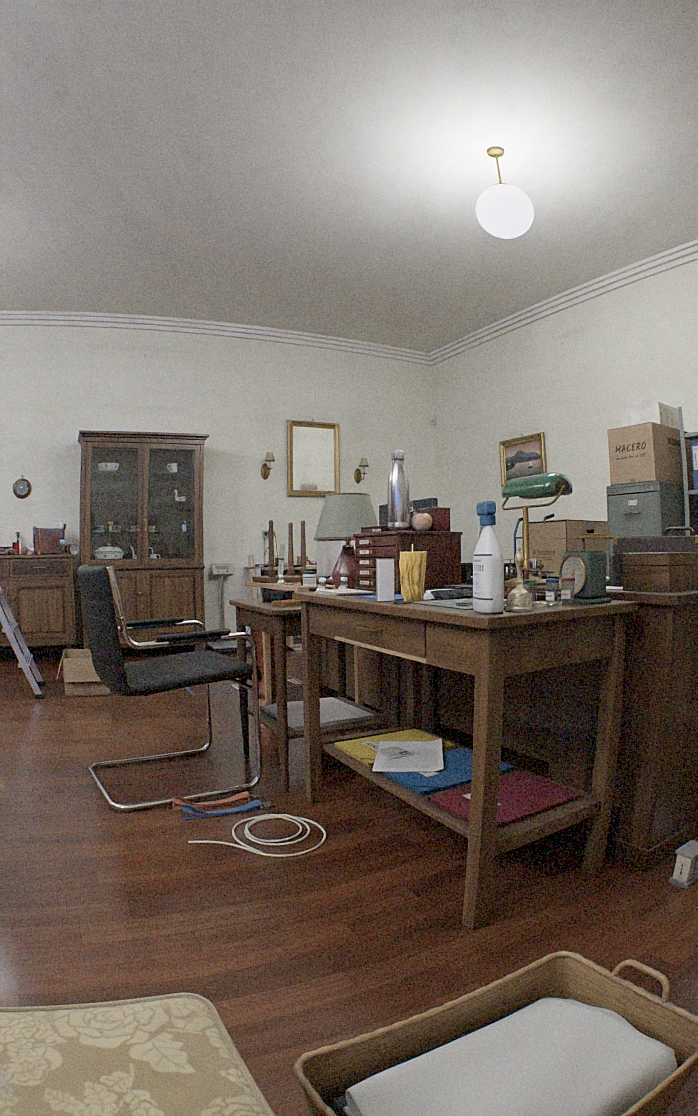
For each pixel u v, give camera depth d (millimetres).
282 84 2279
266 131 2683
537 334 5298
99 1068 359
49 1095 304
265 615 2210
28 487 4863
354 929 1204
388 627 1527
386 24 1845
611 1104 451
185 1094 350
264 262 4384
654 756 1346
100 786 1972
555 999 722
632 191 3051
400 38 1941
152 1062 386
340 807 1956
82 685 3468
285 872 1487
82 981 906
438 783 1582
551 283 4664
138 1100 328
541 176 3058
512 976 745
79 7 1484
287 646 5747
